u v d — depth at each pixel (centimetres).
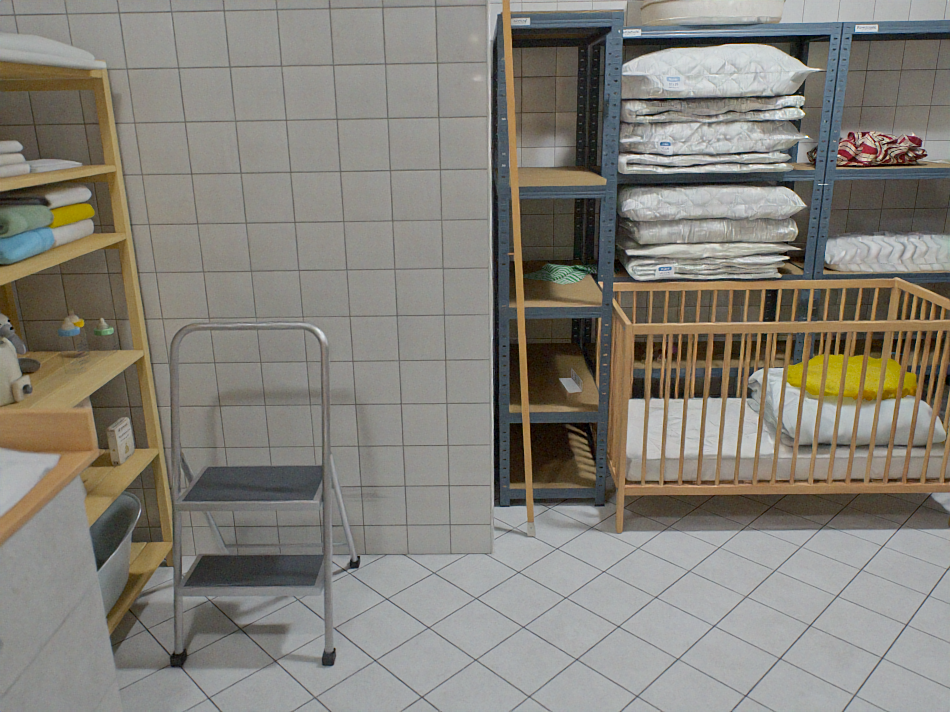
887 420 277.0
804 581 251.7
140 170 232.4
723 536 278.7
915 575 253.8
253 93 225.2
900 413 277.0
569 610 239.4
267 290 243.0
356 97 225.2
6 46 167.3
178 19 219.5
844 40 294.6
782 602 241.4
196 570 223.0
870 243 325.1
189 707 203.1
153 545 260.9
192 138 229.3
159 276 242.1
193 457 260.7
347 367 250.3
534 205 355.5
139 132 229.0
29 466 144.5
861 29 293.4
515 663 217.0
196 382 252.6
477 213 234.8
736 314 369.7
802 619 233.3
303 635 230.2
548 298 289.5
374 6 217.8
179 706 203.5
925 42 332.4
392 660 219.1
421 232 236.8
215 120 227.7
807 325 257.2
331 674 214.1
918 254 323.1
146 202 235.3
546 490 299.4
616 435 287.3
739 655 218.6
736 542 274.7
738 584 250.8
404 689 208.0
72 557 151.9
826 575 254.7
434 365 249.7
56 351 242.3
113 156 224.7
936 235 330.9
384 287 242.1
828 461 275.3
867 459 273.0
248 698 205.8
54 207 207.4
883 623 230.8
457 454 259.1
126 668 217.8
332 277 241.4
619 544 274.8
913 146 316.7
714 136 299.8
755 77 288.8
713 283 317.3
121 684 211.7
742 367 335.1
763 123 301.5
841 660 215.9
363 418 255.6
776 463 273.0
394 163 230.7
